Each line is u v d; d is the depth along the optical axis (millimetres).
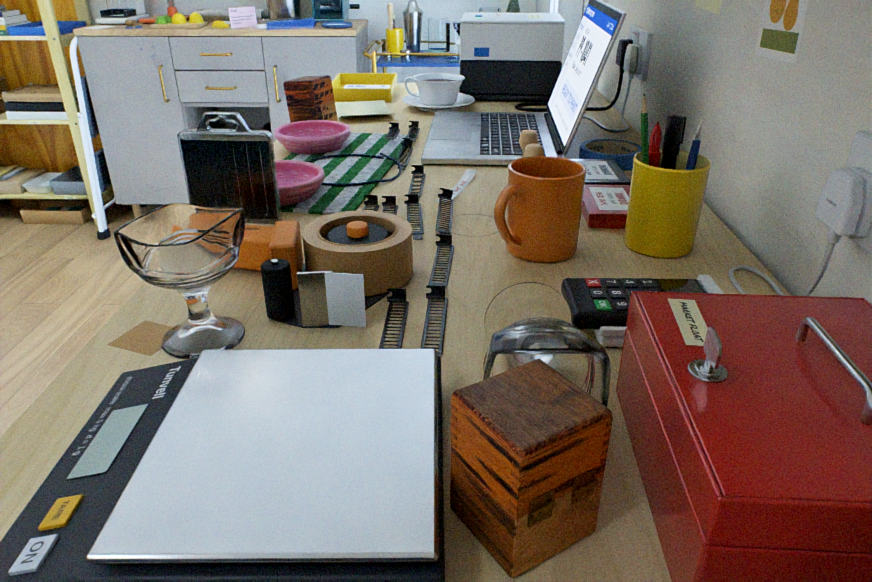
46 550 344
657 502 387
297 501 356
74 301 2521
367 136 1165
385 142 1129
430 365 470
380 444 396
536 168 740
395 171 1001
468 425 354
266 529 339
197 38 2676
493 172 996
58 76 2874
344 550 327
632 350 459
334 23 2775
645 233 718
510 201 706
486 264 711
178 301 639
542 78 1403
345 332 587
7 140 3328
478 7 2993
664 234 709
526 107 1389
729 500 292
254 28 2689
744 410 348
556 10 2410
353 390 444
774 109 732
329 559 325
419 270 698
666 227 705
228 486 366
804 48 670
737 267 693
